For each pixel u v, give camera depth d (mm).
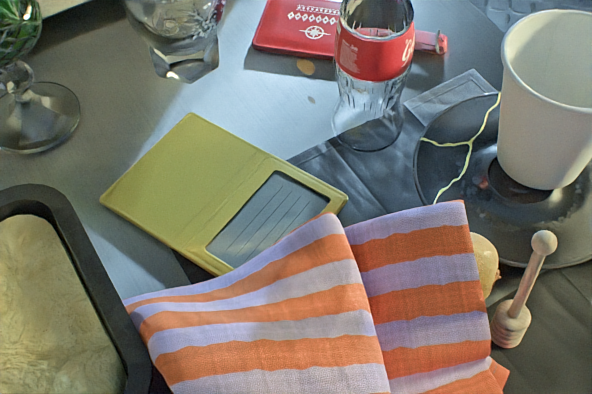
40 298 428
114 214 508
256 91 575
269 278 428
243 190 510
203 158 529
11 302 428
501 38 606
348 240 457
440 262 425
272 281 426
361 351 392
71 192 519
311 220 447
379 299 435
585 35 473
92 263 428
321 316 404
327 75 584
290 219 495
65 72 589
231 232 490
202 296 431
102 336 412
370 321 412
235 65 592
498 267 478
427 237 432
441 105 561
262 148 541
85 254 431
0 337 412
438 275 423
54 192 458
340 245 433
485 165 512
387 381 389
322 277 422
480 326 414
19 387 395
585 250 466
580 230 483
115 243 494
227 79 583
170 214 501
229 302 416
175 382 362
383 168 527
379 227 448
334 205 500
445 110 534
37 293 430
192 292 439
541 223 488
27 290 433
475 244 434
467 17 622
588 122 427
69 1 603
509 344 443
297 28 605
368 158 532
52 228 450
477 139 531
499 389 425
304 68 588
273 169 519
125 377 409
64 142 546
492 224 489
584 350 444
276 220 495
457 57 594
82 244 435
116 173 529
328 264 426
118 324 405
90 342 409
